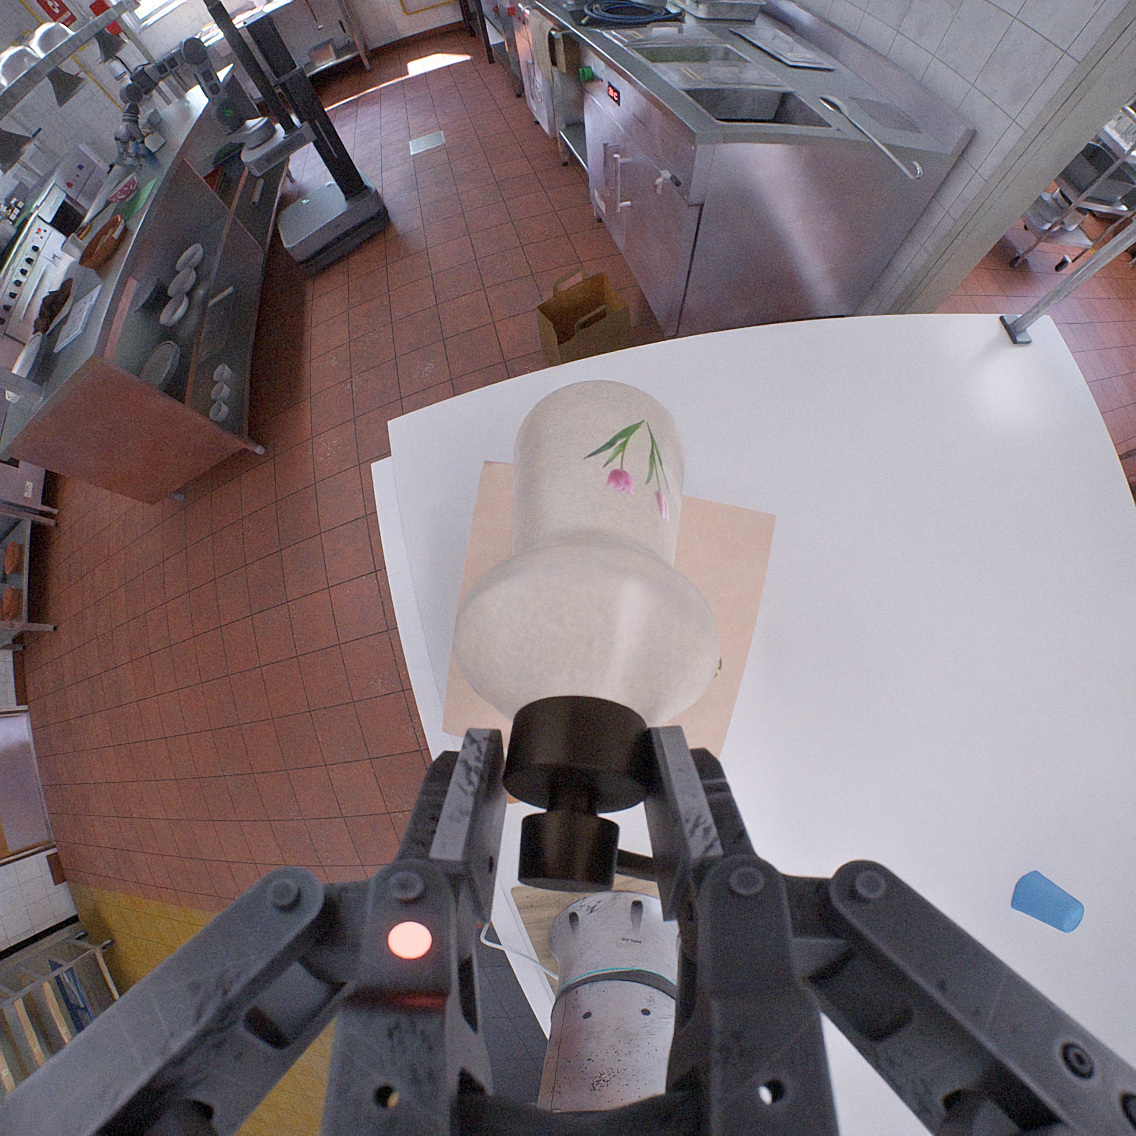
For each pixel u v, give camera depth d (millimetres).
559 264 1545
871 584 451
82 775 1396
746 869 51
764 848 416
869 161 596
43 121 1251
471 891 59
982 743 402
